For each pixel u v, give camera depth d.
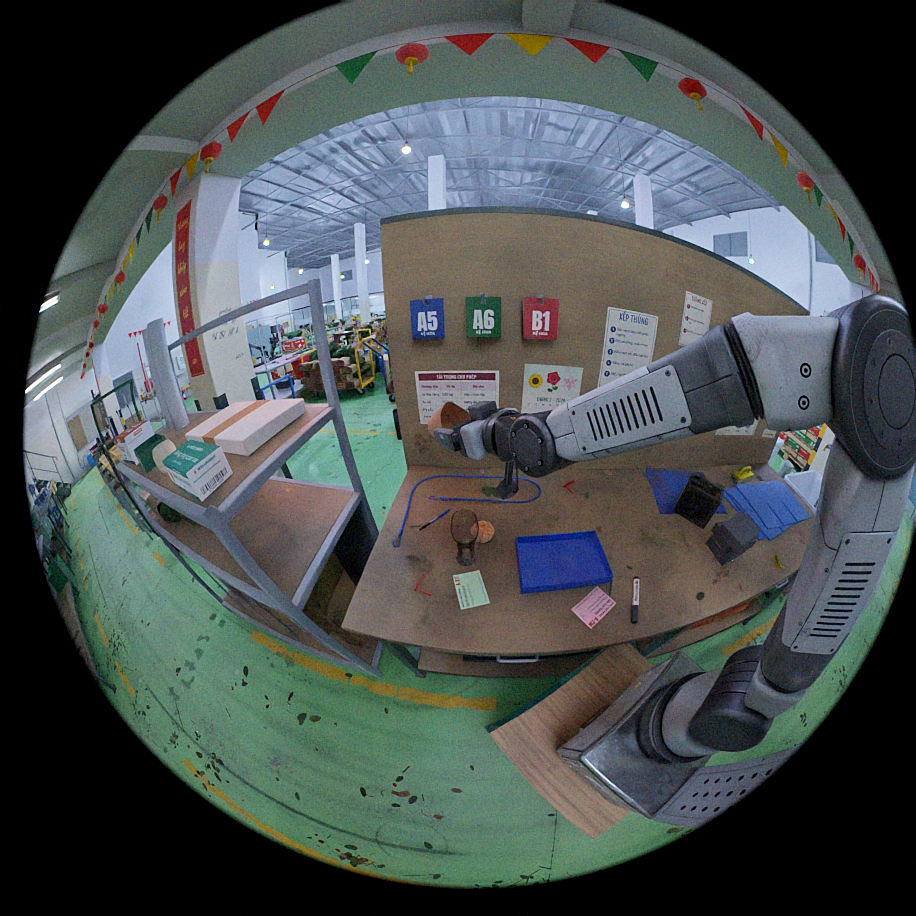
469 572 0.651
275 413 0.614
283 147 0.645
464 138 5.568
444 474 1.045
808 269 2.221
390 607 0.550
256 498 0.846
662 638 0.624
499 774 0.453
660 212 8.113
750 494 0.737
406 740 0.597
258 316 9.608
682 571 0.557
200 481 0.341
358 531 1.069
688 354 0.129
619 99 0.406
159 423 4.058
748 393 0.097
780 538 0.507
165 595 0.793
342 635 0.845
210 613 0.885
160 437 0.485
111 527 0.923
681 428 0.143
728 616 0.742
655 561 0.612
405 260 0.720
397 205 12.538
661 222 9.190
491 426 0.345
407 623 0.515
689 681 0.180
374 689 0.814
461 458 1.072
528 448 0.278
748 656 0.112
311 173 6.044
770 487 0.738
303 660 0.864
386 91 0.465
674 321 0.719
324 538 0.715
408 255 0.711
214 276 0.915
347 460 0.853
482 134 5.258
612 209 9.947
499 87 0.504
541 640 0.471
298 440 0.581
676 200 6.285
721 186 3.540
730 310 0.641
